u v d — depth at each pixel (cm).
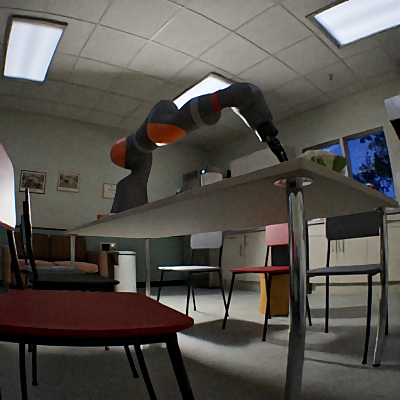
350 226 158.5
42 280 94.1
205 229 181.6
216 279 455.4
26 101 342.3
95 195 438.1
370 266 129.3
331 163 75.9
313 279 329.5
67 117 416.0
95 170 442.8
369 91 332.7
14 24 184.6
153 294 388.5
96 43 253.1
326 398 78.1
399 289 244.6
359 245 286.5
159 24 237.1
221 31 251.9
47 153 392.4
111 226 156.8
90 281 105.9
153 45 270.4
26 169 367.9
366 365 98.4
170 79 340.5
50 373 95.6
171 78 338.3
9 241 65.0
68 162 414.2
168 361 131.5
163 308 56.7
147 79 337.7
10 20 177.6
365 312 197.9
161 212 106.5
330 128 386.7
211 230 190.0
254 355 137.8
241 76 337.3
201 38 263.1
